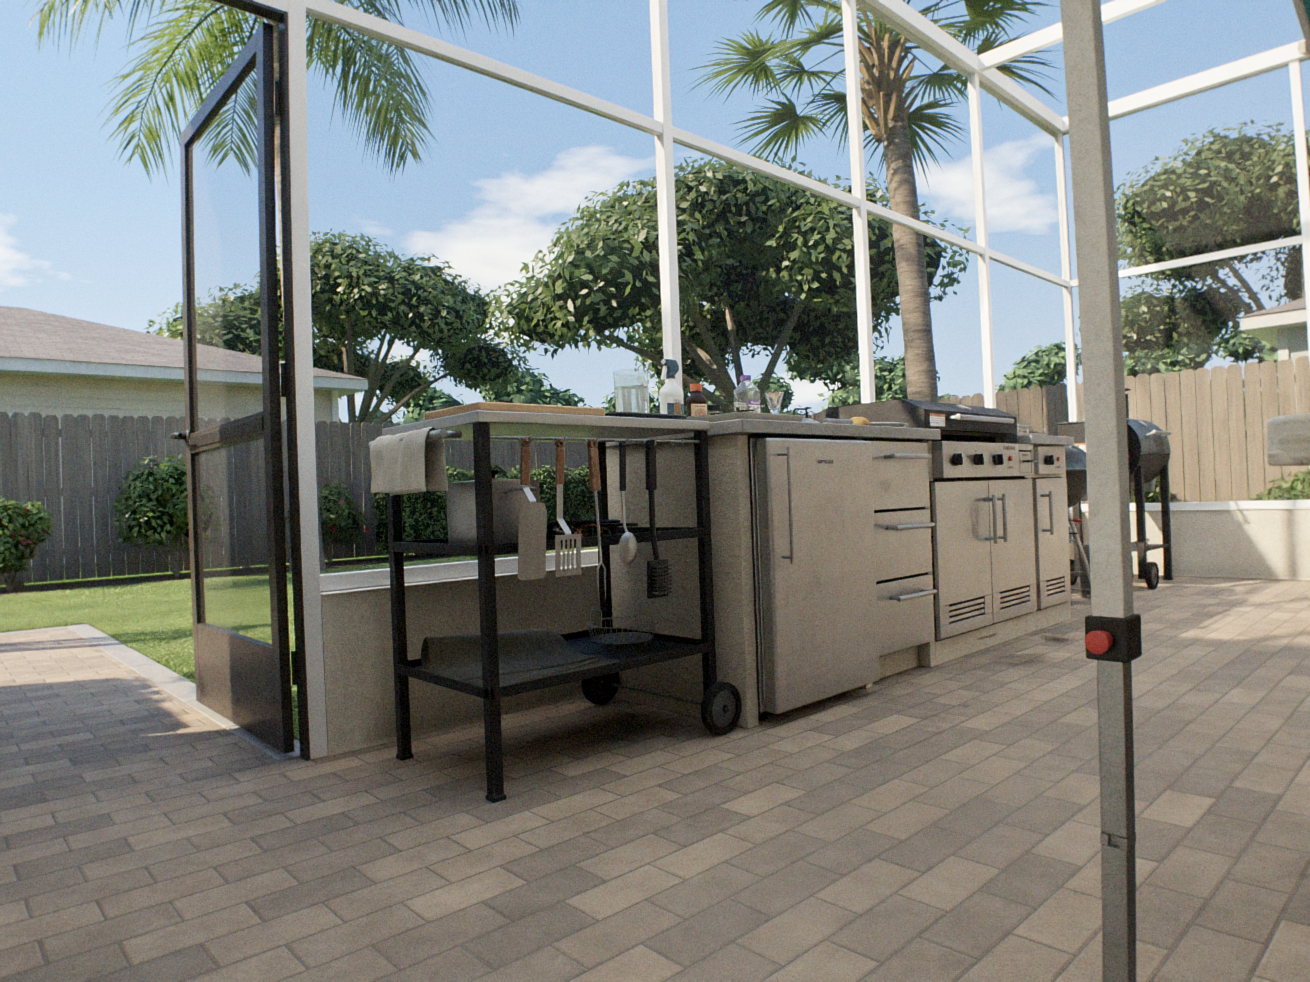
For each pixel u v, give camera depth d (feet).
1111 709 2.573
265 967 4.023
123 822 5.988
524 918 4.462
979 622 11.057
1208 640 11.099
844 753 7.082
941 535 10.420
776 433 8.156
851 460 8.865
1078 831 5.253
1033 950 3.922
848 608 8.748
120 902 4.727
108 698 10.123
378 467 6.902
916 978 3.750
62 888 4.911
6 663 12.752
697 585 8.383
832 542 8.587
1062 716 7.869
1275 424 2.391
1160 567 18.759
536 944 4.190
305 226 7.543
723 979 3.819
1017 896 4.460
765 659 8.012
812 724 8.008
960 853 5.034
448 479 35.357
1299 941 3.826
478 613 8.641
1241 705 7.896
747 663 7.955
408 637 8.102
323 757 7.491
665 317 10.861
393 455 6.698
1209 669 9.441
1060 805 5.698
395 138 33.787
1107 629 2.553
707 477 7.917
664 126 10.815
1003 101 18.424
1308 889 4.309
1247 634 11.367
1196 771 6.196
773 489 7.960
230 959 4.099
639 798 6.217
